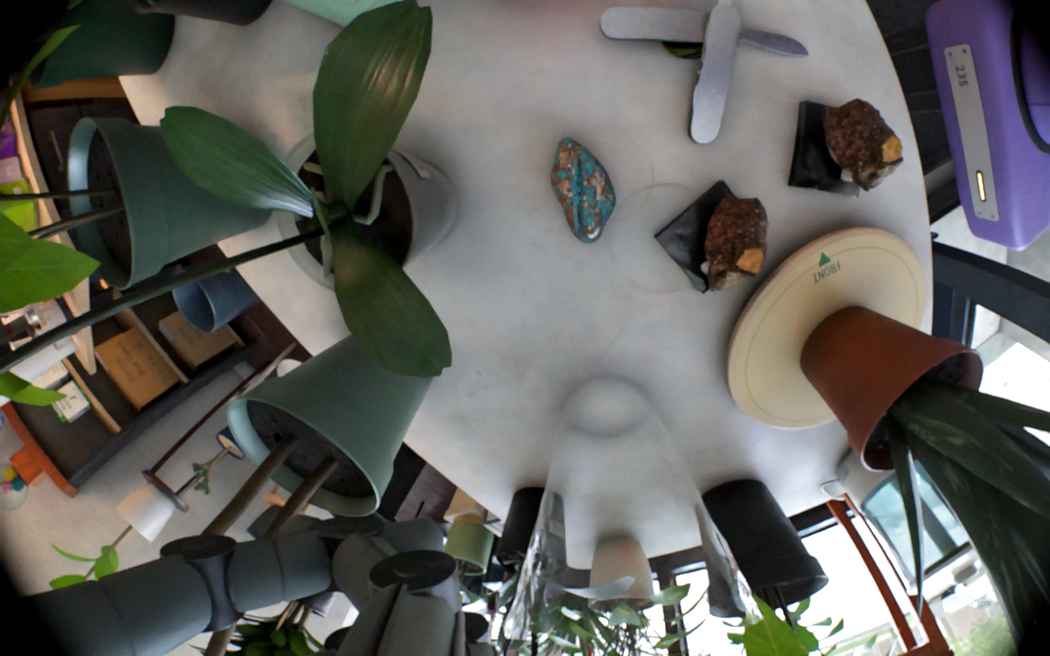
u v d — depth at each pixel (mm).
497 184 254
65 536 398
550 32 191
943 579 165
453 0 182
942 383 139
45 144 291
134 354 833
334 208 157
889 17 452
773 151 210
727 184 230
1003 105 90
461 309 318
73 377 582
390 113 120
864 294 229
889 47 286
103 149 121
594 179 220
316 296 331
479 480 465
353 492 259
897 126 173
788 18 155
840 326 224
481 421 396
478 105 223
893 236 200
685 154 224
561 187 227
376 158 134
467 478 466
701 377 325
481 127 232
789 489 412
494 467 443
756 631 209
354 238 161
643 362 324
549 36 192
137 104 217
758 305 251
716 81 182
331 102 119
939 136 584
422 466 1138
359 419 215
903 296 221
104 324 840
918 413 133
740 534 331
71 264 81
